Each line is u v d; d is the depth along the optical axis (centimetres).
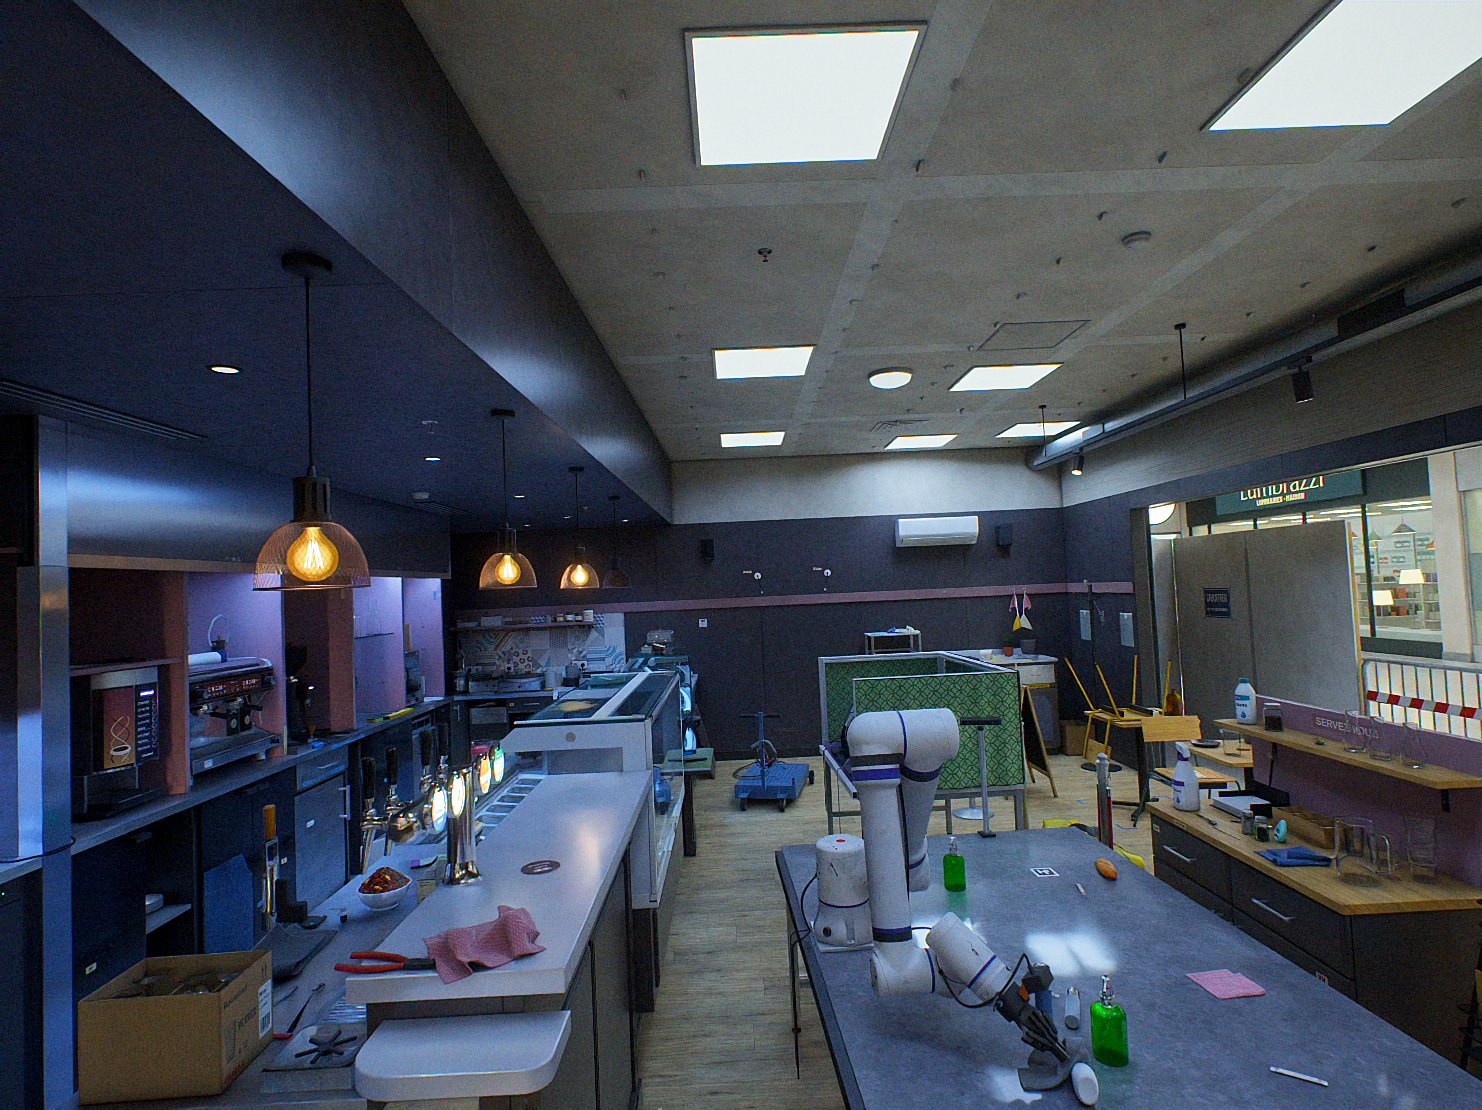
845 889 233.7
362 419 301.1
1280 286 394.7
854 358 488.1
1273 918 241.3
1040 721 784.2
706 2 186.3
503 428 299.0
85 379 234.6
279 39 130.2
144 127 114.4
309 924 213.3
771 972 371.0
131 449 313.7
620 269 337.9
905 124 239.7
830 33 197.0
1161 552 848.1
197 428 303.8
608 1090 224.5
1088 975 211.0
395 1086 120.1
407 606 659.3
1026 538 846.5
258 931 386.2
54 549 275.9
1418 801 237.8
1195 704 819.0
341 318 194.0
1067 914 249.3
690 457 826.8
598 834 210.9
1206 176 279.9
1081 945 228.2
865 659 559.2
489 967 137.7
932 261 344.3
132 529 313.0
